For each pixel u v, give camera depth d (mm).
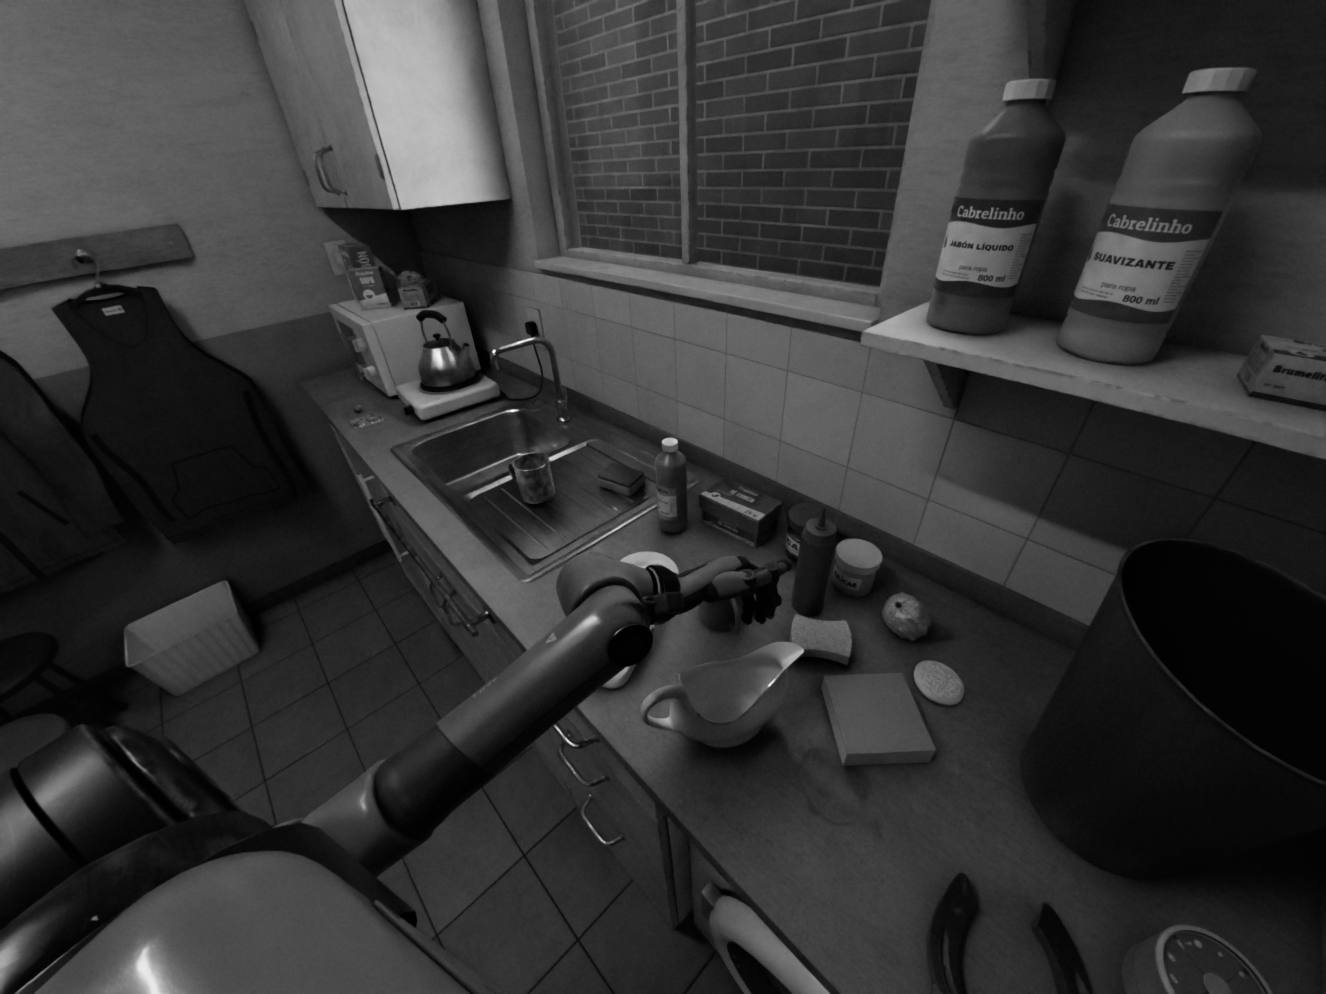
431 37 1035
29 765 143
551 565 907
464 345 1422
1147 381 419
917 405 743
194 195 1413
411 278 1657
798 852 519
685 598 520
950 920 454
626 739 632
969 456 718
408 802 371
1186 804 370
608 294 1170
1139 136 387
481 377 1567
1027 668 695
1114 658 418
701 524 1001
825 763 597
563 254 1360
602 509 1062
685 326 1030
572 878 1227
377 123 1033
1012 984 421
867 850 518
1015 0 480
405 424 1446
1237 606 469
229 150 1427
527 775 1447
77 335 1284
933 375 599
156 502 1551
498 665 1184
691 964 1080
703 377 1057
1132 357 443
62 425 1287
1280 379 371
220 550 1829
